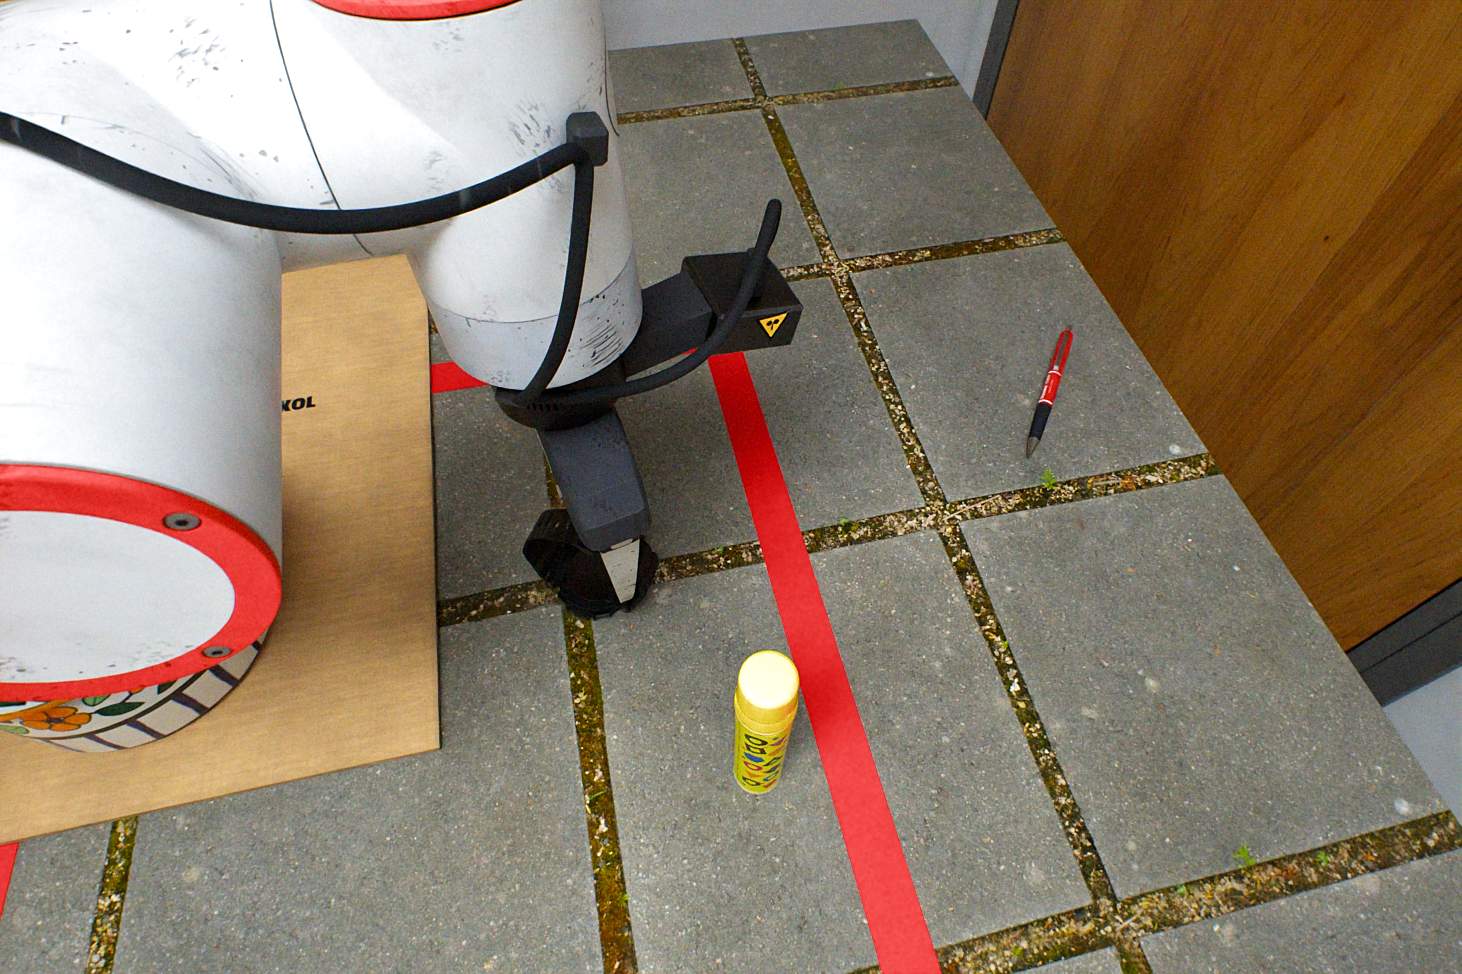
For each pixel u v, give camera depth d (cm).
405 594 51.6
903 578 53.4
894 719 48.2
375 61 20.7
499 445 58.8
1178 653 50.9
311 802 45.0
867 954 41.5
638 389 31.9
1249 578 53.9
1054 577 53.7
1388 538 74.3
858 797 45.7
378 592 51.7
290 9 21.0
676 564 53.7
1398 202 67.9
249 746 46.2
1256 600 53.0
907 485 57.5
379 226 19.2
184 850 43.6
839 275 69.4
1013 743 47.6
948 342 65.3
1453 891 43.6
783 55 88.6
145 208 18.0
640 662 49.9
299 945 41.2
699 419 60.5
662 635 50.9
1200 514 56.6
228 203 17.8
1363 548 77.0
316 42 20.9
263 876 43.0
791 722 37.3
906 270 69.9
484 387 61.8
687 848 44.1
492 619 51.3
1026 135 119.2
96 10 20.5
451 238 25.1
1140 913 42.7
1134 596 53.0
